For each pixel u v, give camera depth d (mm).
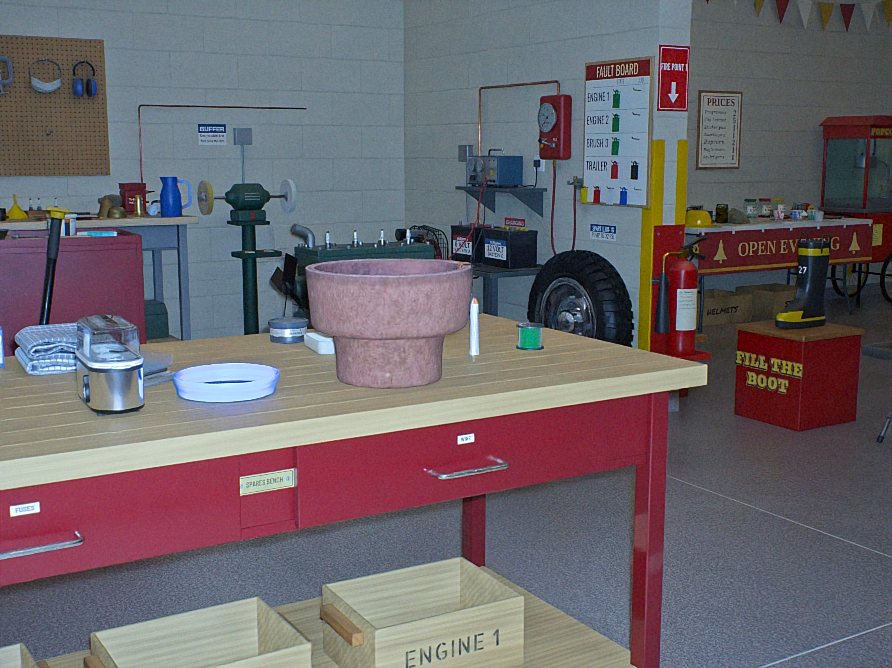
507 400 1911
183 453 1617
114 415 1740
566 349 2314
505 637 2248
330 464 1795
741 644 2874
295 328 2382
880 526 3773
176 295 6503
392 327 1865
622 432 2143
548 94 5789
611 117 5346
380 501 1854
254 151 6628
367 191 7059
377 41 6948
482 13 6250
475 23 6319
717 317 8114
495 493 4134
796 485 4233
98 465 1554
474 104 6399
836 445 4804
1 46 5798
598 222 5528
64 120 6014
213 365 1978
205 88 6421
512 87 6061
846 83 9245
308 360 2193
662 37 5061
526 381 1995
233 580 3300
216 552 3529
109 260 4176
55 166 6023
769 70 8759
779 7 8669
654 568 2224
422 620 2144
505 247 5733
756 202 8891
